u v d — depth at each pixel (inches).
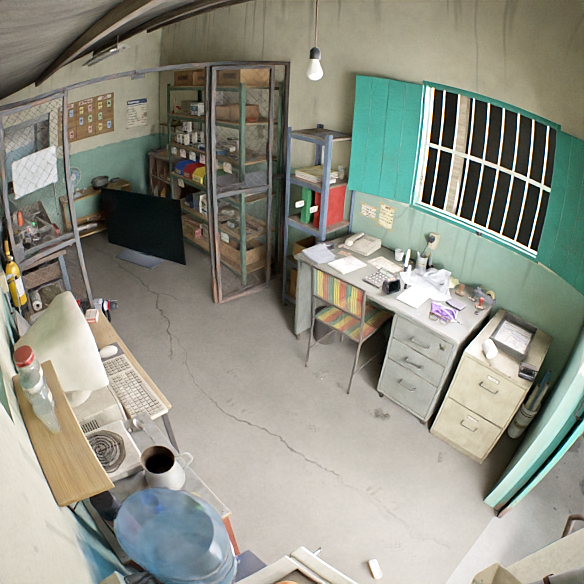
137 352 111.96
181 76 136.74
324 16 95.09
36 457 27.31
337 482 78.20
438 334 78.45
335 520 69.24
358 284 93.46
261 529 66.87
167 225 149.86
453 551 57.08
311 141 101.75
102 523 35.95
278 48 113.87
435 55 77.13
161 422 90.29
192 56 150.72
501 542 56.29
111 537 34.31
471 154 152.26
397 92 87.40
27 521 15.42
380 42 86.82
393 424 92.86
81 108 154.53
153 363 108.52
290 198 136.24
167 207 145.52
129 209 155.42
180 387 101.38
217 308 133.64
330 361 113.20
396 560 57.94
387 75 90.38
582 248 62.08
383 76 91.42
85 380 48.12
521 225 144.97
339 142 111.52
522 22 55.01
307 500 73.97
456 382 79.13
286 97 118.53
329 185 106.31
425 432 90.04
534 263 78.35
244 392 101.49
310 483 77.97
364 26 87.60
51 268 93.56
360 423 93.38
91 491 26.01
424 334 82.32
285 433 90.33
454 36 69.92
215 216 117.65
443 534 62.20
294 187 132.80
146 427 52.61
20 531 14.22
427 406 87.80
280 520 69.18
